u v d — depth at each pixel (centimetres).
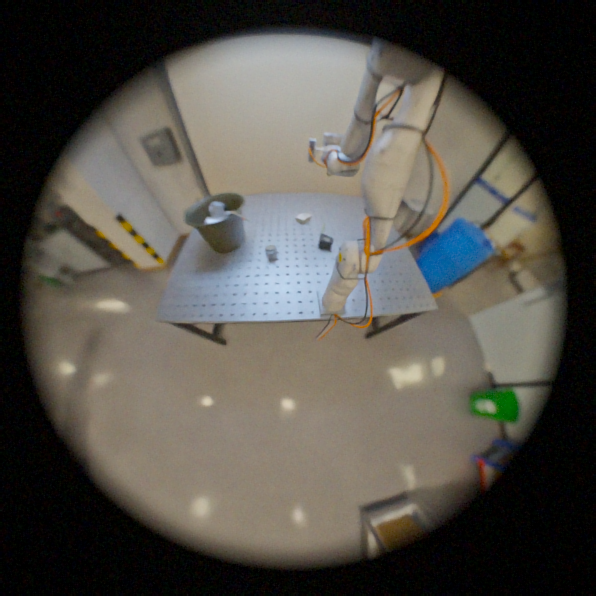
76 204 68.3
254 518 61.9
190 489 68.7
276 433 98.1
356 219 95.9
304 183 104.9
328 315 61.9
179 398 105.5
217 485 73.6
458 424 90.2
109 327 130.7
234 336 135.9
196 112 53.0
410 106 12.6
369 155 20.1
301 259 76.0
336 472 82.3
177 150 97.2
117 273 171.9
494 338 110.1
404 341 134.6
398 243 86.1
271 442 94.5
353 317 63.9
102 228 98.3
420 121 12.9
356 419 102.9
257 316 61.1
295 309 62.9
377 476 78.0
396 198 22.5
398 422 99.0
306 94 51.8
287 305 63.7
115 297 151.4
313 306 63.7
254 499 70.3
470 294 164.9
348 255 34.1
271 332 138.9
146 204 125.4
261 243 81.3
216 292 66.1
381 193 22.4
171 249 178.4
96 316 136.0
